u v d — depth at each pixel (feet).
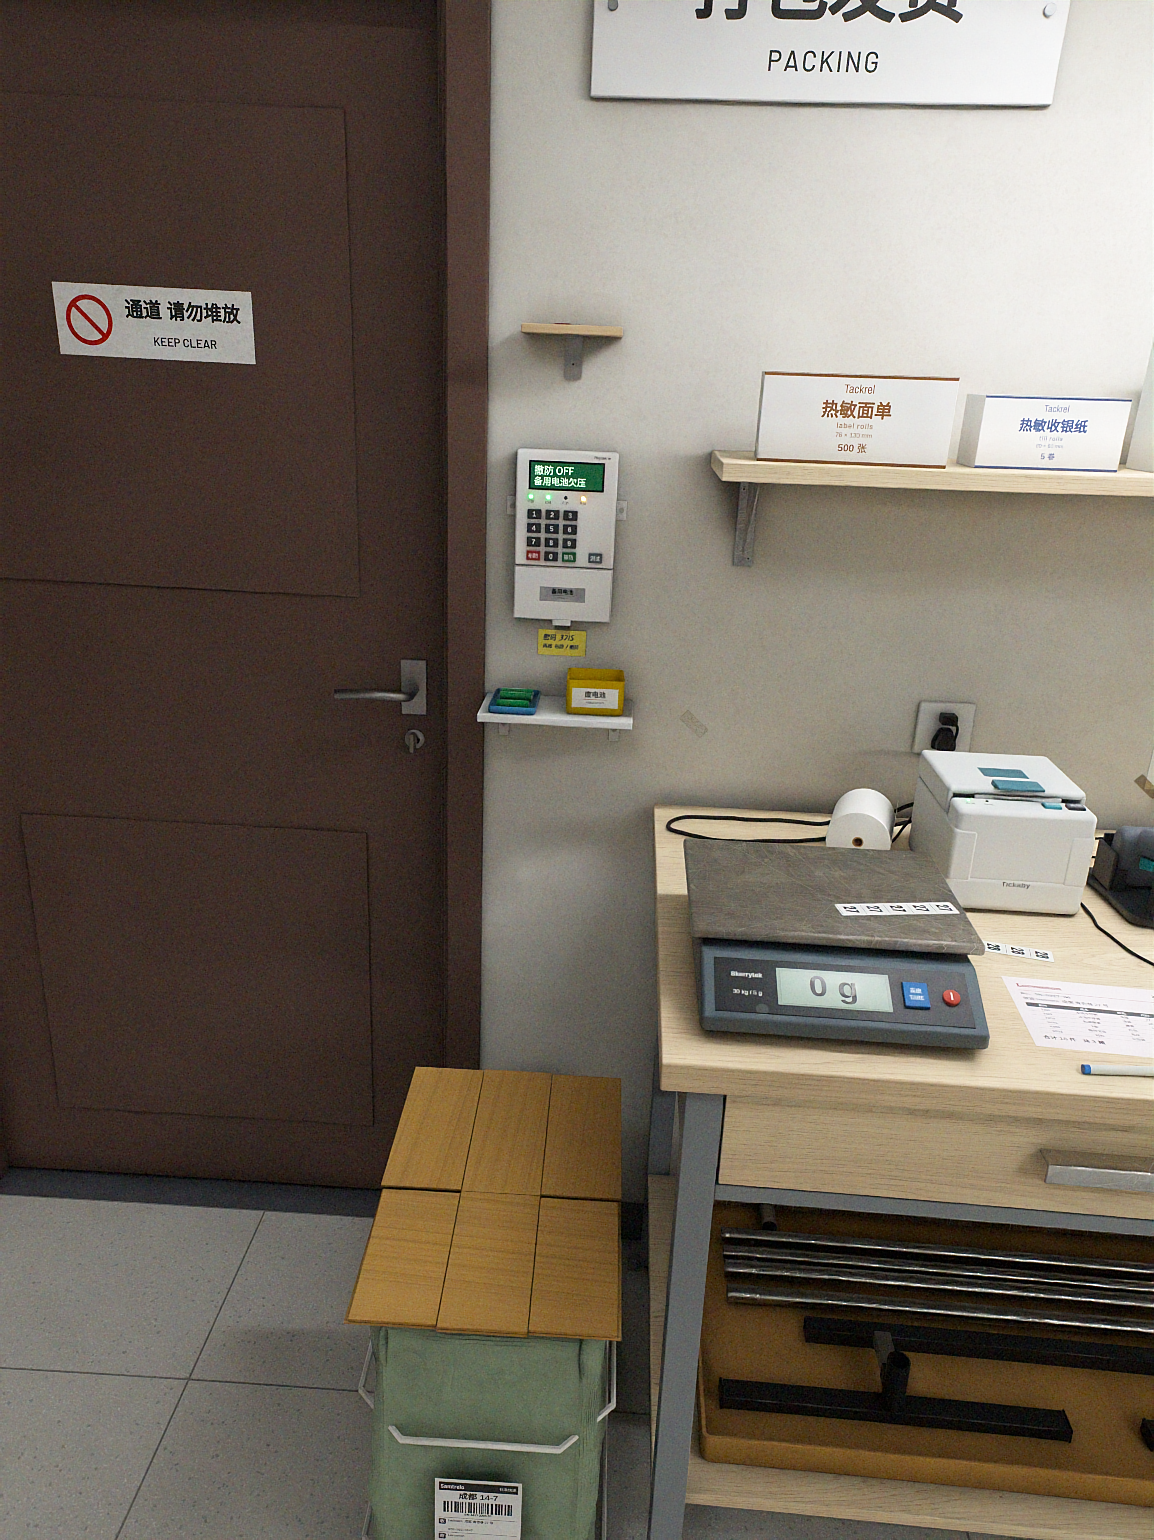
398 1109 7.136
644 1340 6.336
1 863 6.702
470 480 5.510
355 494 5.826
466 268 5.189
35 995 7.003
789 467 4.689
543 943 6.411
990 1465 4.759
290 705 6.256
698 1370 5.124
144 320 5.602
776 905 4.245
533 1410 4.231
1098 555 5.500
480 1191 4.636
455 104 4.972
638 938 6.363
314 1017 6.925
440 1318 4.063
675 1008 4.081
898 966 4.003
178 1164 7.382
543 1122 5.070
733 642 5.751
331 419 5.706
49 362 5.700
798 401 4.709
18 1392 5.914
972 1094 3.728
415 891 6.604
